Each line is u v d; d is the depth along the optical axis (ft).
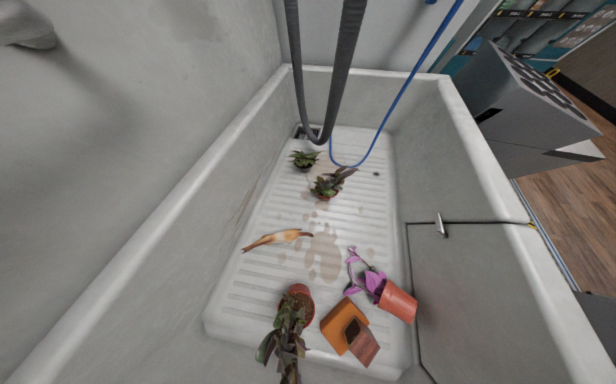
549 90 1.649
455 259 1.057
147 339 0.866
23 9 0.320
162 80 0.736
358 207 1.962
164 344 1.001
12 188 0.441
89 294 0.640
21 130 0.434
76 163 0.543
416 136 1.917
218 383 0.933
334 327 1.237
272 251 1.675
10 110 0.413
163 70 0.730
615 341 1.202
